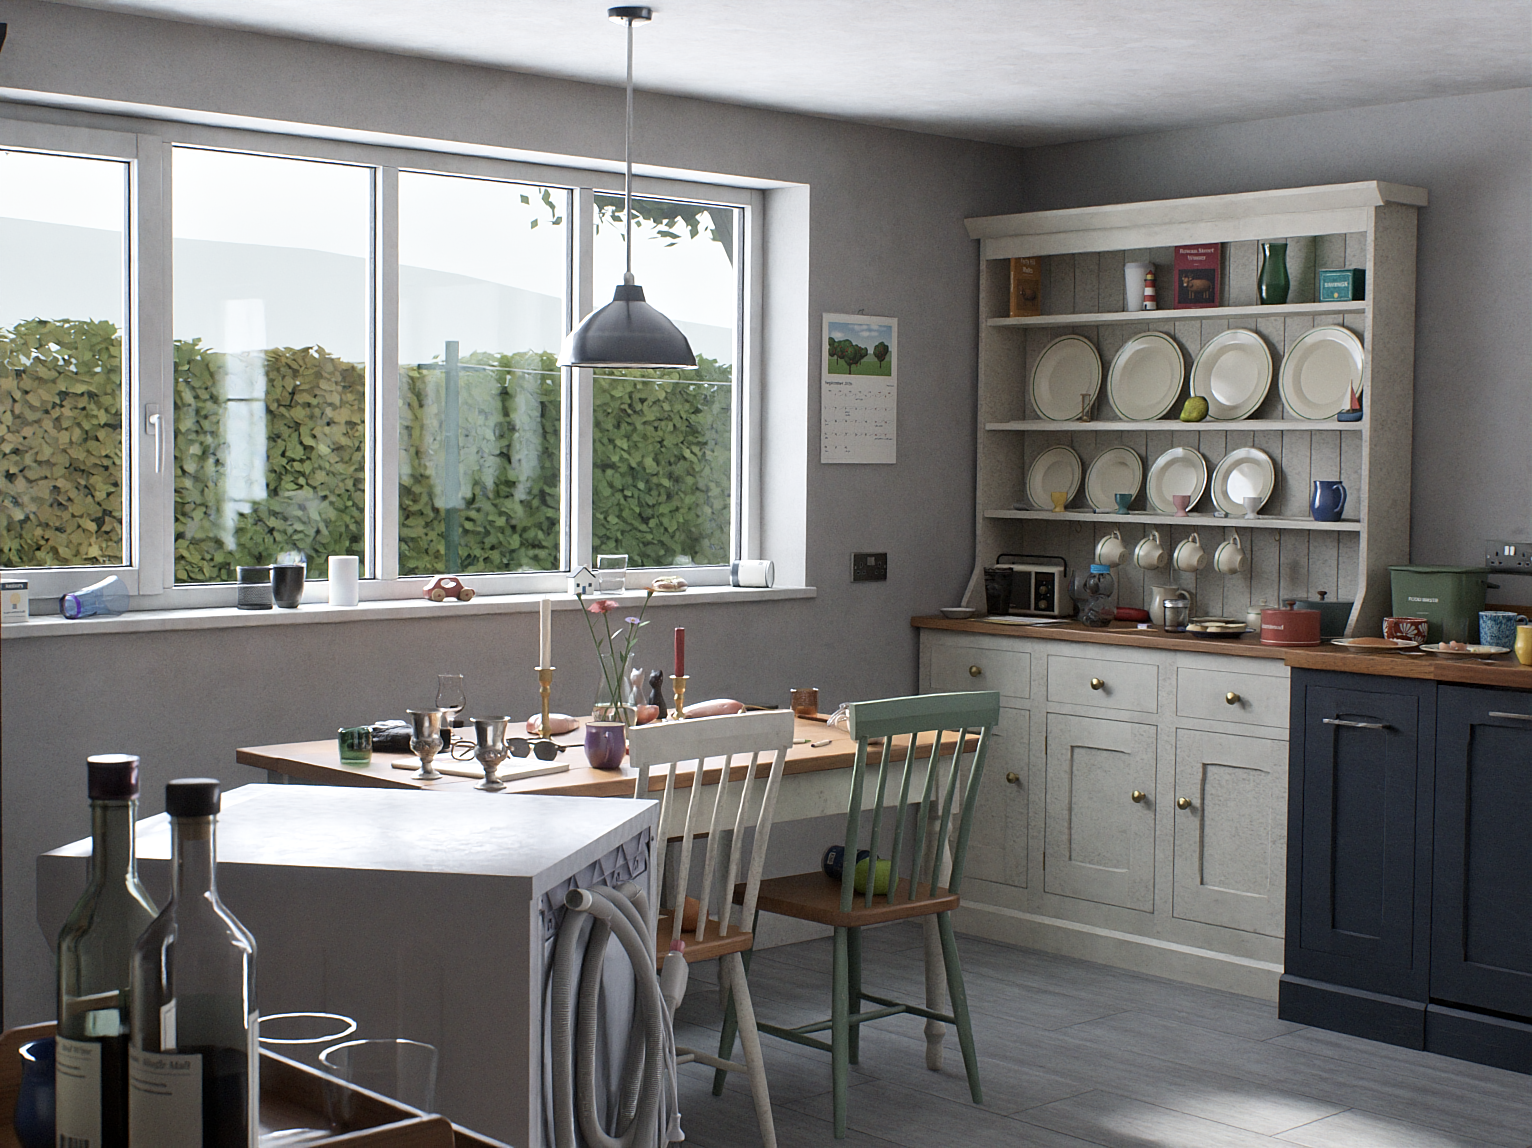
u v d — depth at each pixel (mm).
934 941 5019
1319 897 5463
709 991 5758
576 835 2954
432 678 5485
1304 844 5491
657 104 5885
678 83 5725
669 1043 3125
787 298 6344
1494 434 5740
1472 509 5791
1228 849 5841
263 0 4712
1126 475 6543
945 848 5016
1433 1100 4848
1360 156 6006
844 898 4559
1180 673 5928
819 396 6328
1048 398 6730
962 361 6722
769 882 4867
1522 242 5670
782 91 5836
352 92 5262
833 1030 4562
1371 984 5363
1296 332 6125
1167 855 5975
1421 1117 4722
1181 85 5677
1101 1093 4876
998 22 4871
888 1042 5279
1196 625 5960
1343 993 5398
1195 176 6401
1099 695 6129
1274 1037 5362
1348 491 6018
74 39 4794
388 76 5326
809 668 6348
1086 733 6166
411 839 2912
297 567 5277
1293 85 5659
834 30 4983
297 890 2727
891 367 6507
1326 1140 4557
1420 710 5247
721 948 4288
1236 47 5140
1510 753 5092
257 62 5091
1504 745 5103
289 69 5147
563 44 5190
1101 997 5737
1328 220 5824
